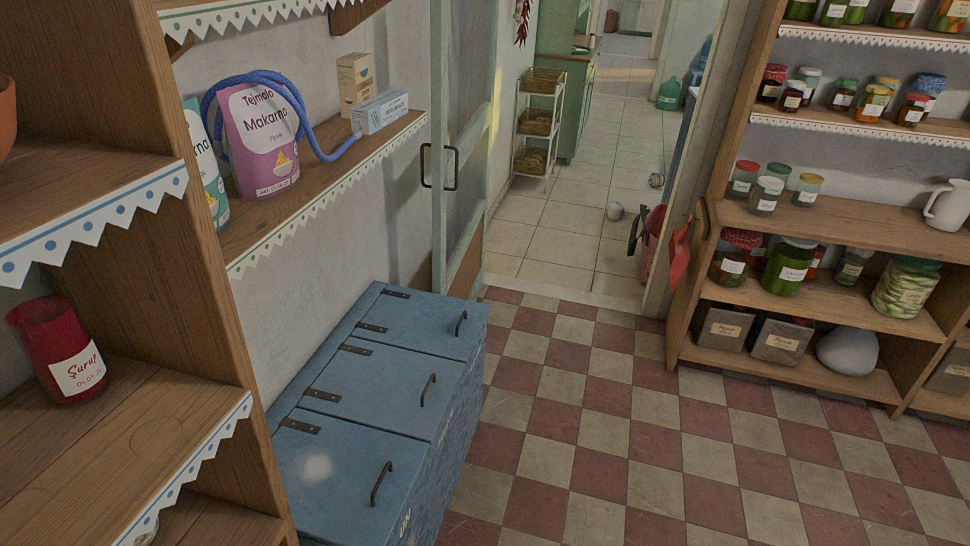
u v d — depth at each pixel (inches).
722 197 81.34
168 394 28.02
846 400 90.57
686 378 93.12
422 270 92.20
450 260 79.66
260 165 35.85
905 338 87.13
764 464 78.66
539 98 164.68
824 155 83.06
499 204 147.57
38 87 21.46
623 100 245.25
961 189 73.73
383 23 60.86
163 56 19.99
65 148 21.47
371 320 64.47
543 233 134.75
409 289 70.26
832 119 72.63
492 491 72.71
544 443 79.88
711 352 92.17
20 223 16.37
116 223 18.93
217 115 34.67
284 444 48.82
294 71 46.35
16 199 17.65
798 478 76.89
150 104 20.38
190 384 28.68
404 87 70.01
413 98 73.71
